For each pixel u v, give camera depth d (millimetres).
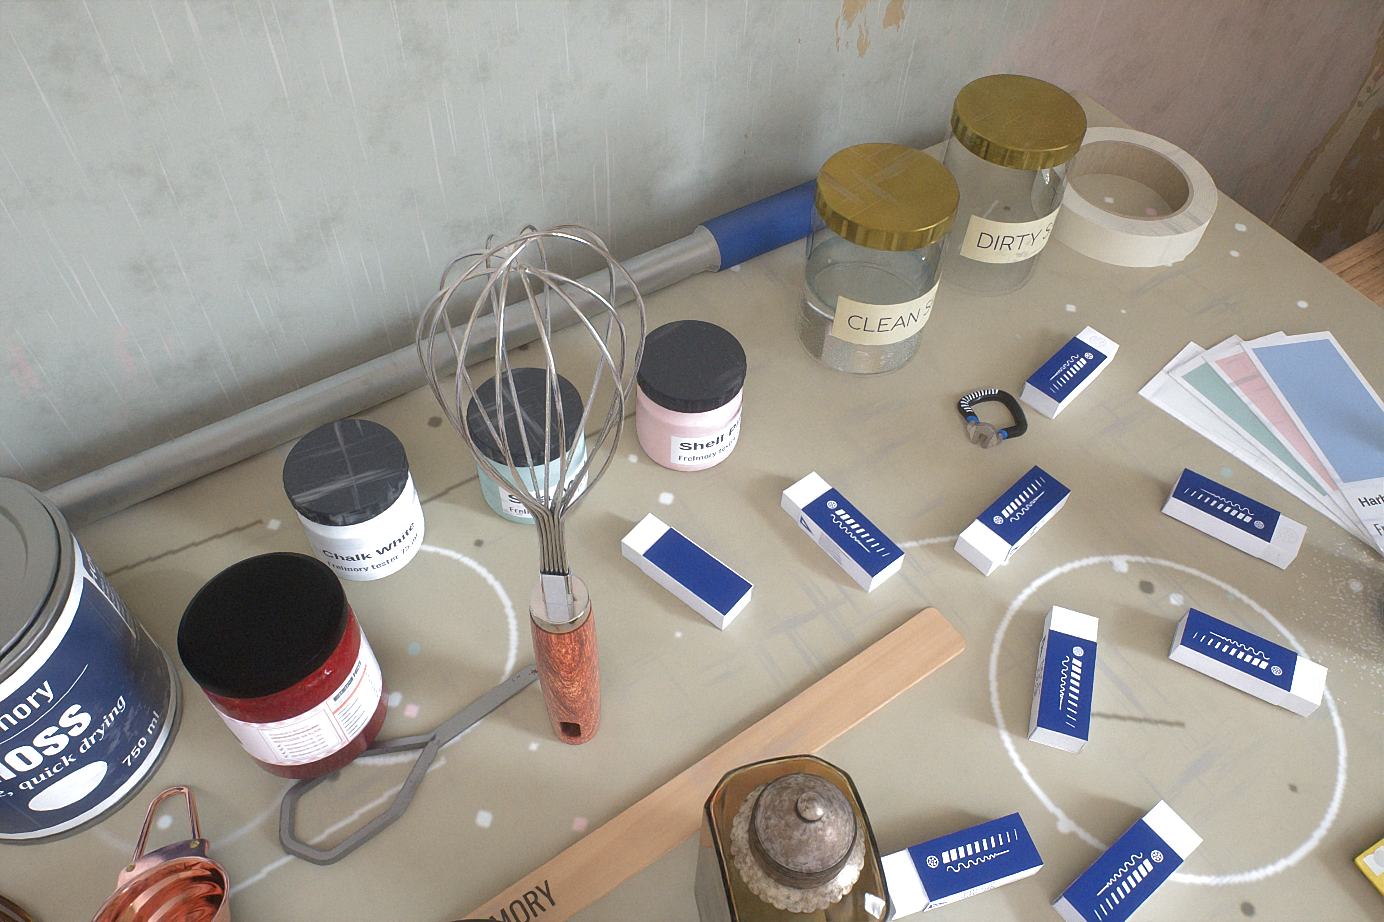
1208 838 458
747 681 499
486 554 538
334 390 569
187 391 596
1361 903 442
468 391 604
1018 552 547
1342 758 482
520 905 429
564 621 388
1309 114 1133
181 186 510
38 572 381
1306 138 1171
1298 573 543
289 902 432
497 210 626
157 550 534
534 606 391
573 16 562
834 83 705
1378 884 439
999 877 431
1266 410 606
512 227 642
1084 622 507
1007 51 779
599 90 605
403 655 502
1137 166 731
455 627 512
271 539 540
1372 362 637
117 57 453
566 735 469
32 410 550
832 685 493
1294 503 570
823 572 536
